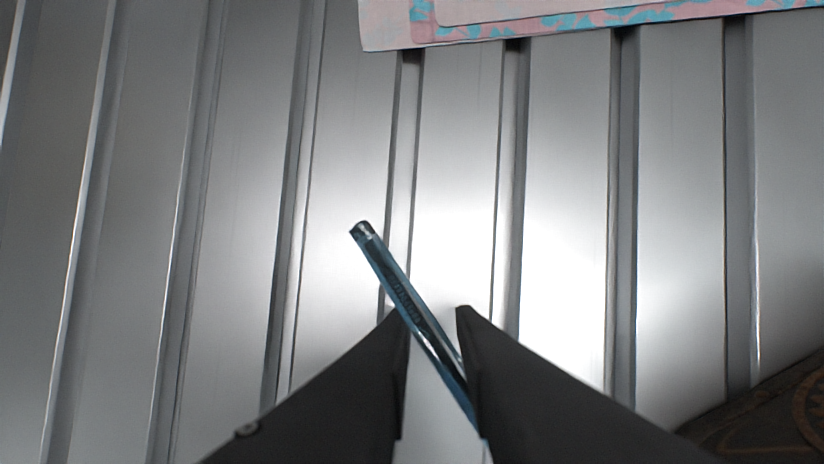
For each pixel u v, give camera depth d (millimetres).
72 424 143
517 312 129
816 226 126
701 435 113
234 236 136
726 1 132
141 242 138
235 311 134
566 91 135
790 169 128
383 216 134
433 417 127
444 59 138
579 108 134
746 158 131
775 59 132
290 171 141
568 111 134
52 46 148
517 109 147
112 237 139
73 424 133
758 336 123
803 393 108
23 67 153
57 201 142
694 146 130
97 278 138
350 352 75
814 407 103
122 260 138
